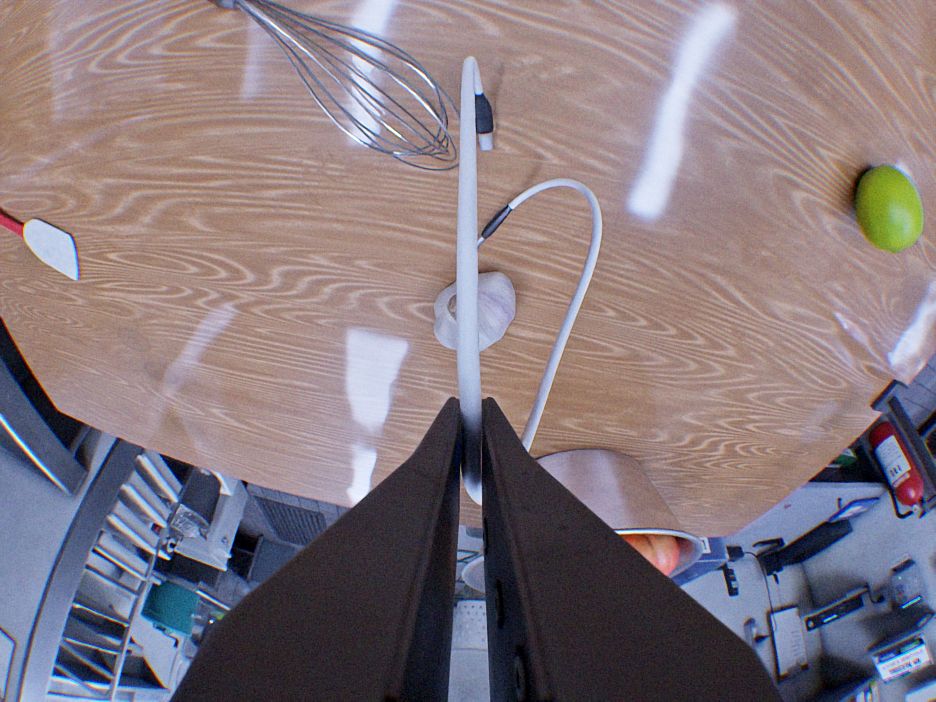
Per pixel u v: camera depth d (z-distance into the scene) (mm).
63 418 1004
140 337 366
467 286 81
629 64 181
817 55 139
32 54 120
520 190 248
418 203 258
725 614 1064
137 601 1119
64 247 268
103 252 284
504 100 206
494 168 238
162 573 1920
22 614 468
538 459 461
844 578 980
